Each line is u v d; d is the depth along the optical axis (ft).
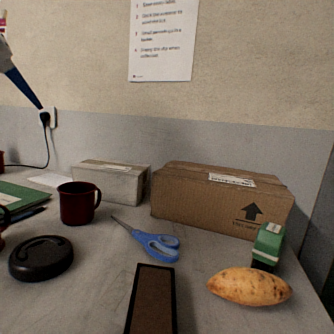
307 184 1.987
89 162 2.237
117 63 2.365
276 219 1.438
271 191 1.437
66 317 0.872
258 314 0.953
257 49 1.893
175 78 2.178
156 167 2.476
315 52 1.760
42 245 1.194
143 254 1.305
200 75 2.099
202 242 1.481
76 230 1.510
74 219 1.533
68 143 2.839
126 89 2.395
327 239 1.984
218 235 1.588
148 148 2.459
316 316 0.966
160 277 1.009
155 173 1.696
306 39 1.762
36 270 1.020
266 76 1.913
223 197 1.534
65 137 2.834
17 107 3.010
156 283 0.971
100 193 1.767
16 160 3.249
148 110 2.360
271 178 1.789
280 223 1.436
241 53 1.941
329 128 1.838
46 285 1.022
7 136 3.204
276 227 1.216
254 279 0.935
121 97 2.436
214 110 2.125
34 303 0.924
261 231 1.187
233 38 1.937
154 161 2.468
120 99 2.446
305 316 0.962
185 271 1.187
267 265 1.180
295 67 1.827
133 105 2.408
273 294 0.917
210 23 1.974
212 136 2.186
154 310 0.835
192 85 2.145
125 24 2.242
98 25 2.345
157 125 2.362
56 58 2.619
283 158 2.008
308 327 0.910
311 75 1.802
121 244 1.388
